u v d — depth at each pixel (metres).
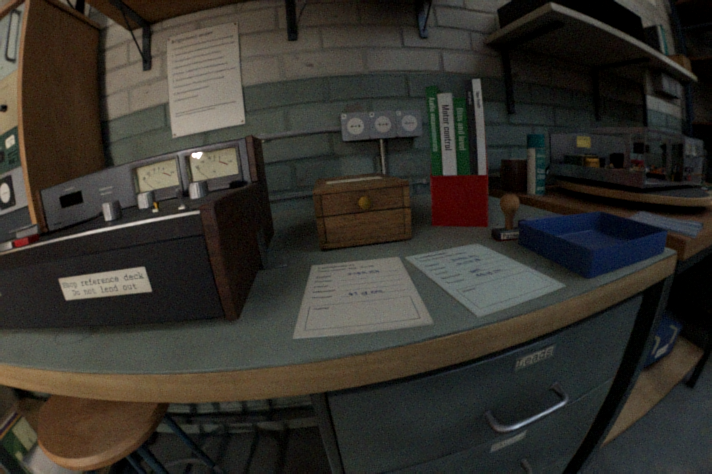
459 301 0.232
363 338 0.200
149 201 0.303
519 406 0.264
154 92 0.631
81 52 0.473
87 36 0.480
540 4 0.526
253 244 0.318
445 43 0.719
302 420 0.993
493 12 0.706
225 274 0.210
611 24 0.601
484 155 0.411
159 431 0.922
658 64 0.570
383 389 0.220
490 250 0.335
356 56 0.700
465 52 0.737
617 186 0.508
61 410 0.334
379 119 0.711
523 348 0.238
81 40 0.460
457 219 0.453
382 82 0.728
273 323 0.229
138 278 0.202
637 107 0.882
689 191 0.415
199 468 0.787
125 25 0.517
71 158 0.496
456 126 0.415
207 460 0.612
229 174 0.401
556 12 0.455
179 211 0.211
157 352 0.190
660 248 0.241
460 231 0.430
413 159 0.798
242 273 0.254
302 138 0.739
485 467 0.295
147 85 0.622
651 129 0.376
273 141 0.729
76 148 0.513
